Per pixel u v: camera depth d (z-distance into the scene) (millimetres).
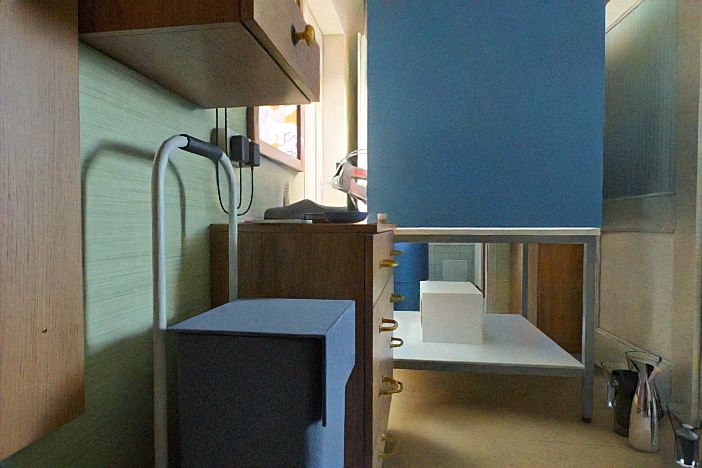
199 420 630
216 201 1011
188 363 630
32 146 491
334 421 725
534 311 2786
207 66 698
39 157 500
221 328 628
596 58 1698
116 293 676
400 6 1796
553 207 1737
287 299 871
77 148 556
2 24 455
